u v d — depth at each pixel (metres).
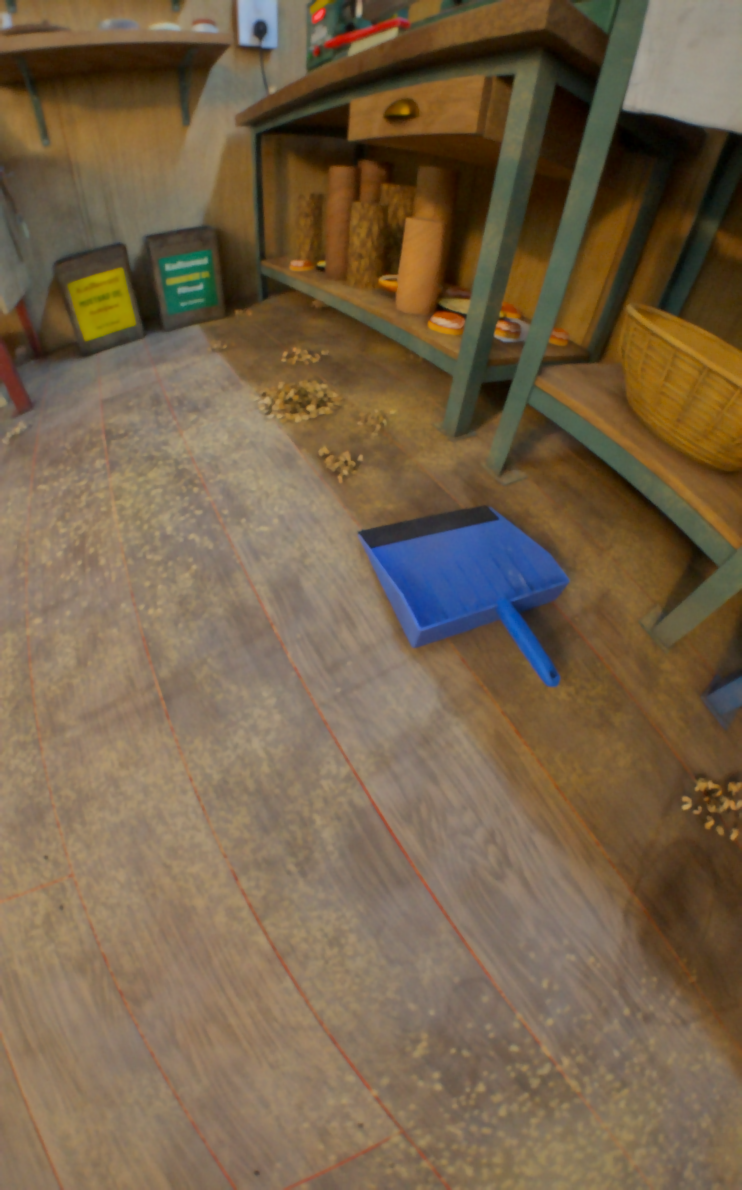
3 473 0.655
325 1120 0.193
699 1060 0.202
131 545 0.560
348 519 0.618
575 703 0.469
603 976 0.281
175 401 0.814
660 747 0.437
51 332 1.015
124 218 0.857
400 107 0.372
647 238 0.540
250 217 1.077
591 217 0.606
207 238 0.918
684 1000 0.250
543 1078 0.218
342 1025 0.256
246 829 0.363
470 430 0.798
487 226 0.448
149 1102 0.179
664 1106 0.178
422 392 0.890
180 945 0.285
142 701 0.428
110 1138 0.147
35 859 0.303
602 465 0.792
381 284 0.848
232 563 0.554
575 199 0.322
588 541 0.641
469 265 0.976
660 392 0.413
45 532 0.565
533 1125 0.186
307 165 0.986
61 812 0.340
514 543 0.615
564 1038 0.243
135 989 0.249
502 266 0.487
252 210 1.057
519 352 0.700
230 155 0.846
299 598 0.529
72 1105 0.158
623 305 0.681
